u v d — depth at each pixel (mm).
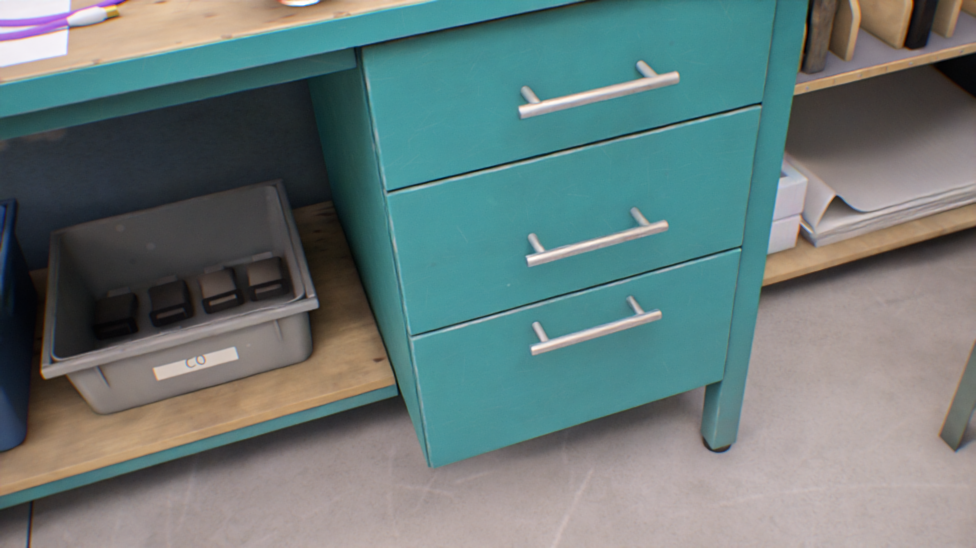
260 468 1398
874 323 1558
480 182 914
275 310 1223
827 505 1282
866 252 1575
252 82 787
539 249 954
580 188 960
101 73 715
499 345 1062
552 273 1021
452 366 1058
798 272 1548
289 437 1443
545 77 865
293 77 797
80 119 758
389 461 1393
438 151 875
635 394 1201
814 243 1582
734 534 1255
